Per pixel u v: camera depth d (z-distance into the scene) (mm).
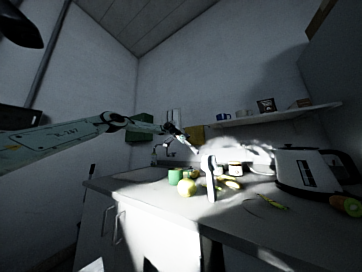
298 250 161
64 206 807
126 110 1427
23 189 670
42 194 729
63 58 944
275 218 233
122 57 1514
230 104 835
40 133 143
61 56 935
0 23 157
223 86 896
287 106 651
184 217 246
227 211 263
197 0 1105
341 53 404
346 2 361
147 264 295
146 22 1282
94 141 1047
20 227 641
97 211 480
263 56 780
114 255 370
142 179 848
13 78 704
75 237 831
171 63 1318
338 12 389
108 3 1106
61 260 747
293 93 648
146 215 331
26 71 755
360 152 403
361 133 388
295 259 150
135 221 350
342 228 199
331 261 144
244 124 737
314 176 317
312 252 157
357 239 176
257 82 766
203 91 990
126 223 370
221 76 925
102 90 1195
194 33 1211
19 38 182
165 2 1112
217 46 1010
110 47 1372
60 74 910
